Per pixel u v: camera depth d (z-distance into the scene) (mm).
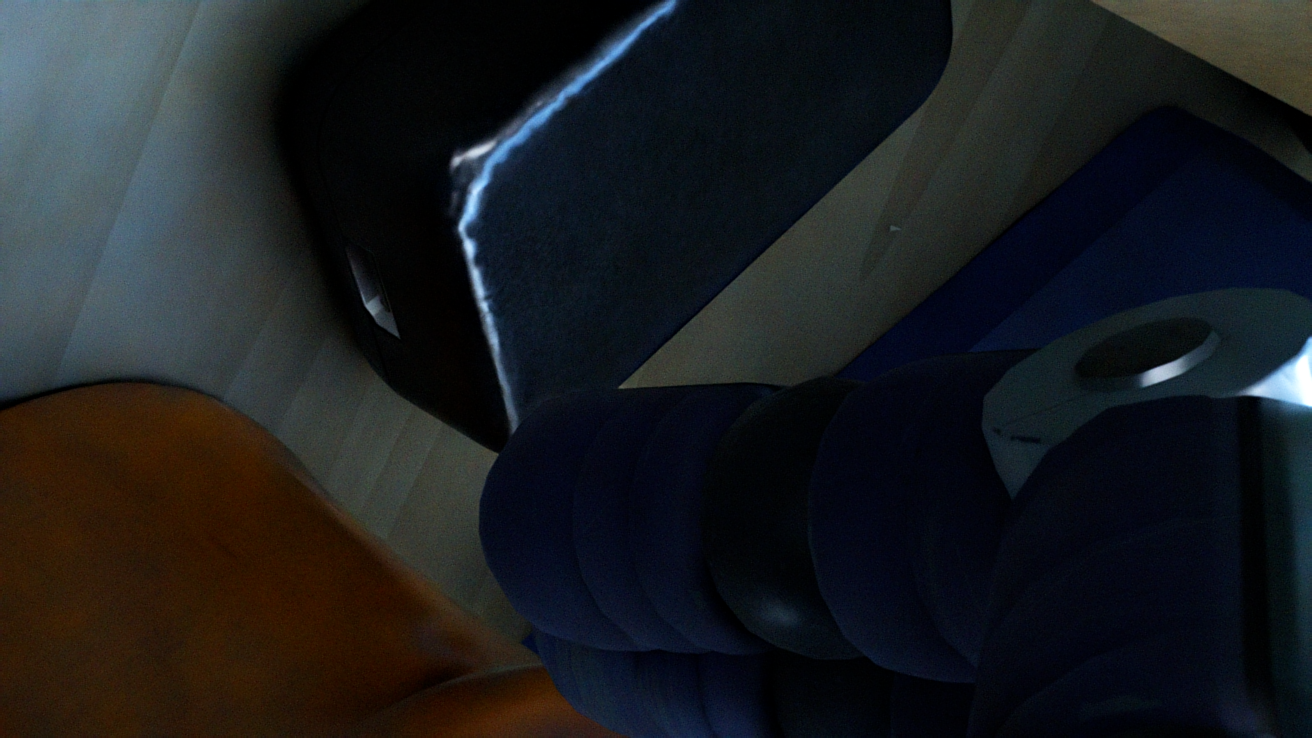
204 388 338
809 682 145
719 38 331
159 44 306
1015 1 436
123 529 302
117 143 308
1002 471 117
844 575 123
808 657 145
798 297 429
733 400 134
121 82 304
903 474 121
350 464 366
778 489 127
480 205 313
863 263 439
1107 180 474
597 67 317
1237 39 321
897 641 123
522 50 315
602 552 134
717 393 135
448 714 281
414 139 311
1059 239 466
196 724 283
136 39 303
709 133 339
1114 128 480
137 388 325
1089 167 477
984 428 117
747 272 415
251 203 329
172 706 285
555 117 315
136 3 300
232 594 297
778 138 351
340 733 281
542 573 138
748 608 129
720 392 135
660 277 346
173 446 317
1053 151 468
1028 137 459
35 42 293
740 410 134
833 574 124
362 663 292
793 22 341
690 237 347
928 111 432
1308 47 322
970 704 138
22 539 300
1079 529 102
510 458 140
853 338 448
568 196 324
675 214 342
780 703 147
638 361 351
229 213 327
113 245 315
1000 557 109
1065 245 465
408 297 328
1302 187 476
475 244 316
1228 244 464
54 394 317
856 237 434
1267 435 107
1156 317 121
